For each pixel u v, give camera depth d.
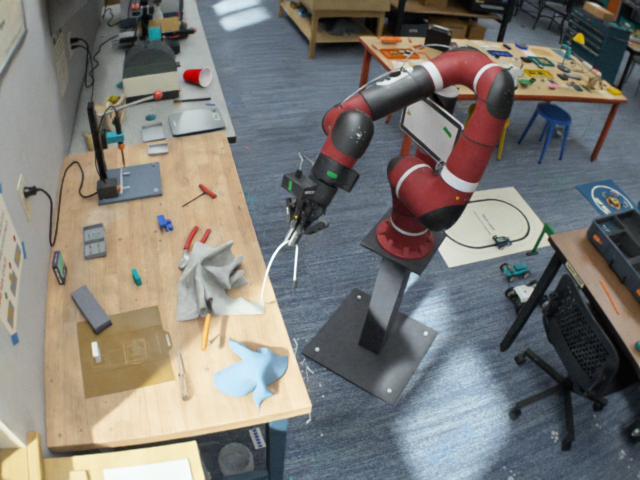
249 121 3.477
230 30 4.741
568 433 1.849
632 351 1.404
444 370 2.176
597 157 3.722
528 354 2.147
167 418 1.038
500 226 2.921
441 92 1.319
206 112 2.007
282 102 3.709
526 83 2.911
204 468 1.020
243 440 1.856
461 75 1.217
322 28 4.480
